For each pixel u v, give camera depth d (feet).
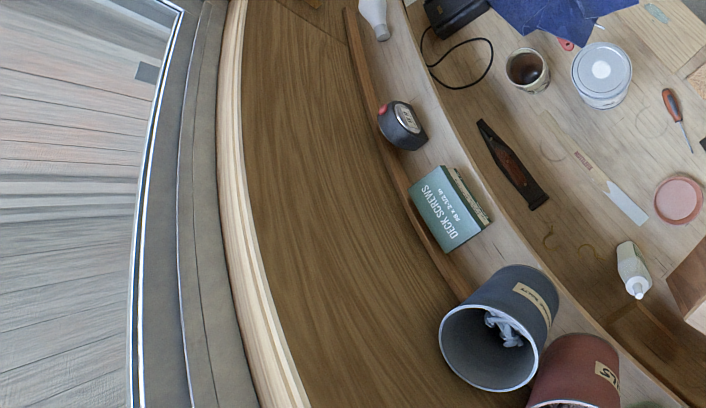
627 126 1.829
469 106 1.896
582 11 2.141
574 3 2.262
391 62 1.386
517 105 1.907
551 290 0.817
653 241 1.433
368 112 1.143
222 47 0.546
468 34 2.190
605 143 1.774
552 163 1.707
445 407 0.300
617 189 1.606
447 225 0.868
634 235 1.459
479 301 0.570
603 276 1.320
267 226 0.337
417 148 1.133
